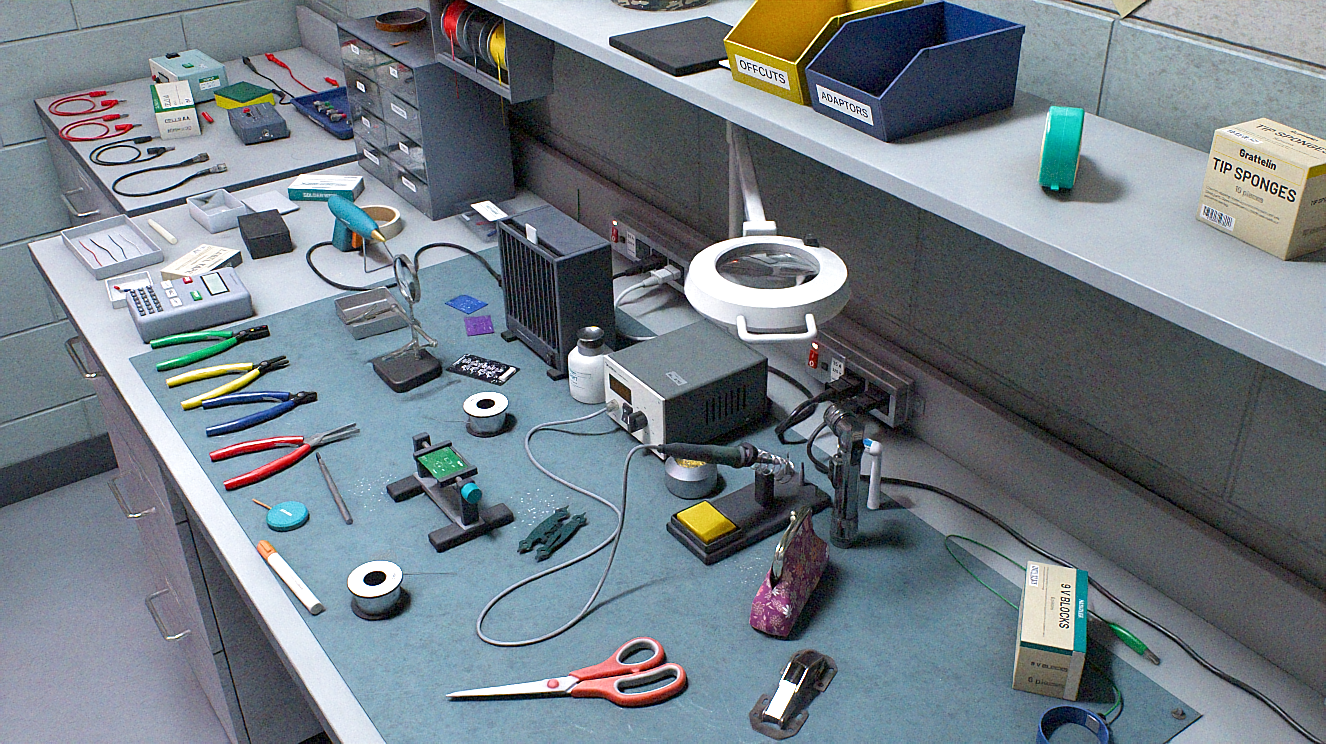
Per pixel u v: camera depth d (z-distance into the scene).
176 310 1.673
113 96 2.532
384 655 1.166
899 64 1.168
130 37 2.589
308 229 1.974
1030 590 1.139
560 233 1.551
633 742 1.072
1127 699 1.104
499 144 2.001
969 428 1.376
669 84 1.229
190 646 2.163
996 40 1.083
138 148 2.284
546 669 1.147
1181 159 1.024
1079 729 1.076
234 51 2.725
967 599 1.218
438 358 1.625
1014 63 1.111
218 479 1.407
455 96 1.919
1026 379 1.315
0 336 2.689
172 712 2.308
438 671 1.148
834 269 1.134
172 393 1.563
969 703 1.103
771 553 1.281
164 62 2.503
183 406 1.522
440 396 1.547
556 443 1.456
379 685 1.134
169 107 2.293
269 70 2.657
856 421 1.218
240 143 2.296
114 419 2.011
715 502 1.336
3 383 2.735
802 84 1.135
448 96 1.912
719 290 1.105
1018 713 1.092
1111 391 1.225
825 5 1.249
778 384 1.560
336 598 1.235
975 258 1.319
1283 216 0.857
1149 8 1.058
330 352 1.643
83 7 2.513
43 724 2.289
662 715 1.098
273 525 1.323
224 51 2.713
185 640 2.200
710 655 1.159
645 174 1.812
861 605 1.213
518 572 1.263
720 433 1.446
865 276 1.478
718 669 1.144
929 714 1.093
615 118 1.831
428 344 1.523
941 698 1.109
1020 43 1.104
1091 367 1.236
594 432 1.474
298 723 2.093
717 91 1.185
